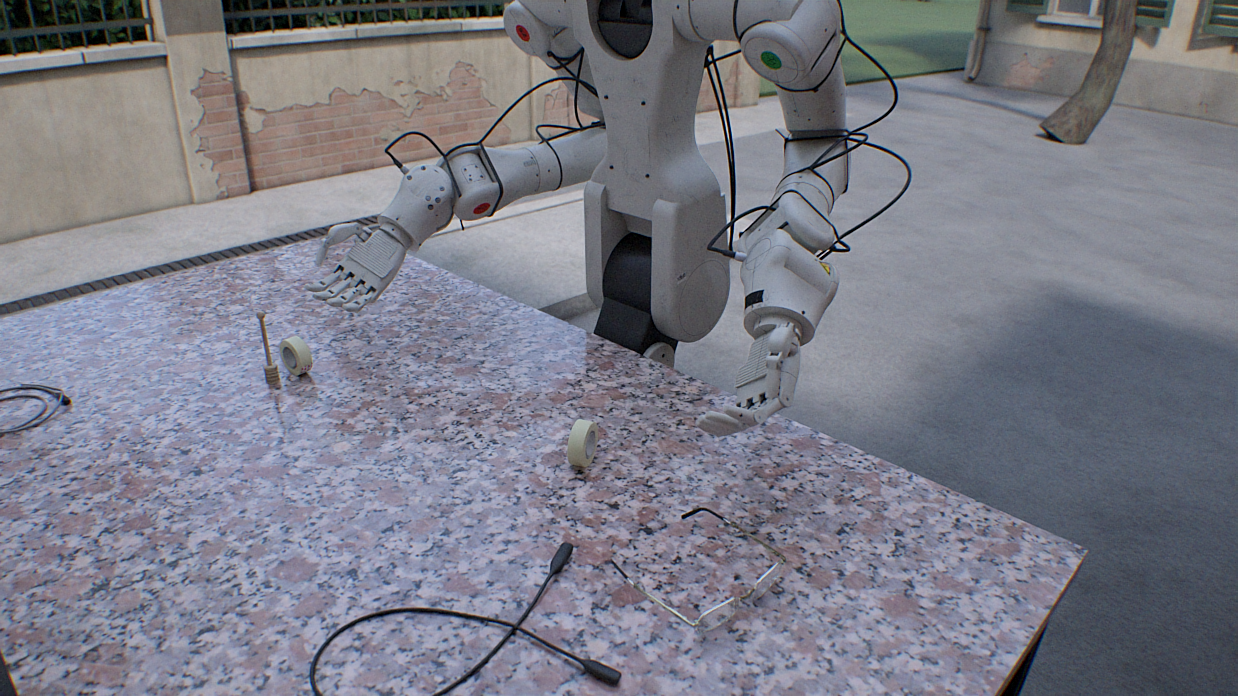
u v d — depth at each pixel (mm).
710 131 6678
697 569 801
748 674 681
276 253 1640
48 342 1249
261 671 672
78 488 899
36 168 3949
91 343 1248
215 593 755
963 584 781
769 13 948
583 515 878
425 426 1039
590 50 1158
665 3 1027
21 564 778
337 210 4453
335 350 1236
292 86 4774
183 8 4146
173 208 4501
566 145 1339
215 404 1080
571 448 933
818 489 926
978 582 783
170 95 4300
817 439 1023
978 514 883
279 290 1457
